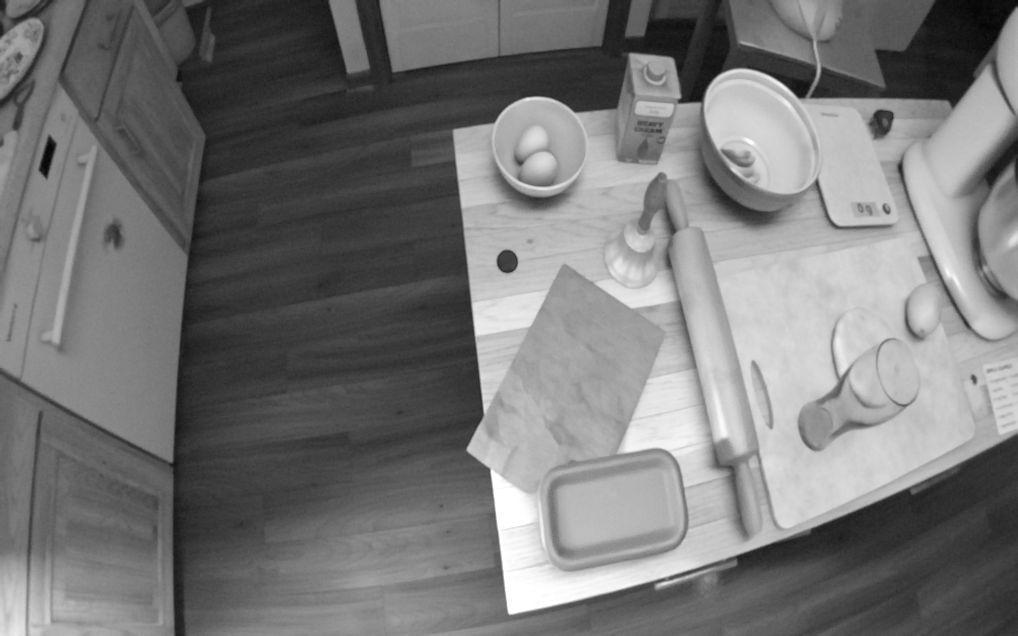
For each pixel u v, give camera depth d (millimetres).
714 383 626
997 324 668
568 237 747
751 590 1411
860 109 854
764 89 753
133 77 1316
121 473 1133
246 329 1688
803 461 625
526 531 612
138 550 1150
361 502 1505
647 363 682
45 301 927
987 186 764
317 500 1504
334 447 1559
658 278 726
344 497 1509
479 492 1520
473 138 806
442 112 1996
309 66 2097
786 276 717
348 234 1811
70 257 965
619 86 2051
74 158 1049
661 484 568
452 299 1727
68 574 874
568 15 1960
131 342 1266
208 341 1672
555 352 687
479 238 746
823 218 766
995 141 629
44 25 931
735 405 607
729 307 699
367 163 1914
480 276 725
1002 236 605
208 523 1467
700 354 648
